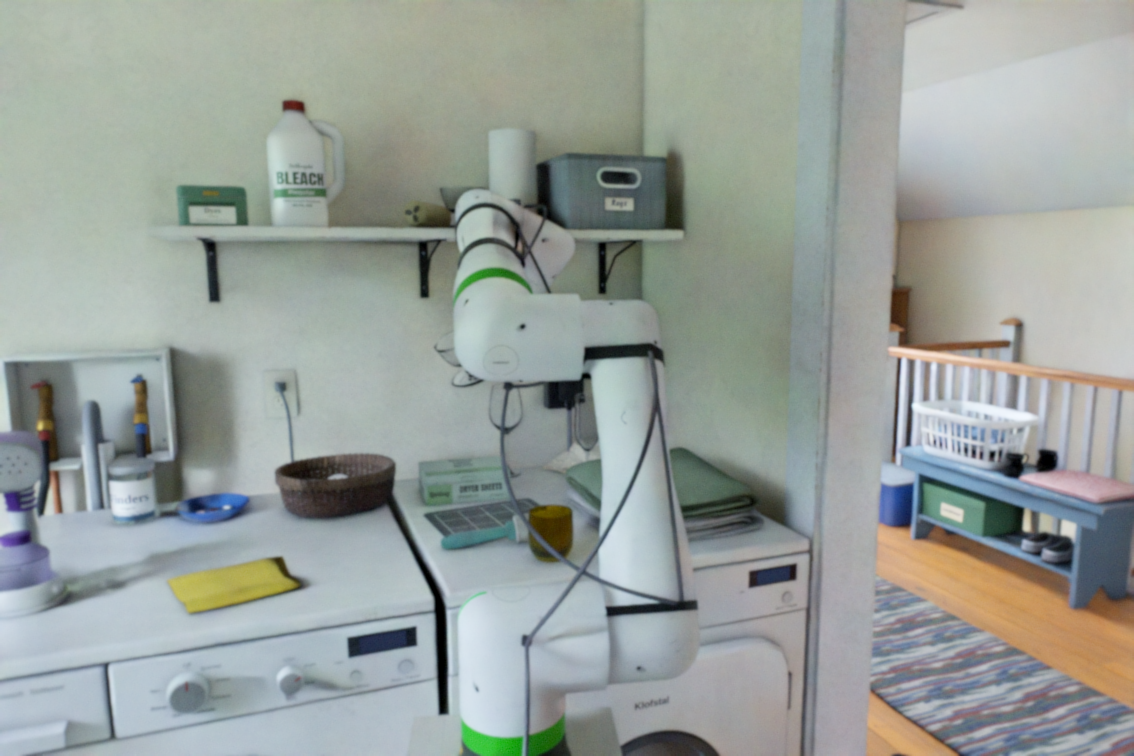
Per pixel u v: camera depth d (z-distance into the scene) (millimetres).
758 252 1669
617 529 1039
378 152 1905
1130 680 2734
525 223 1466
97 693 1088
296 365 1906
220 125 1778
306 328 1903
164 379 1727
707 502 1486
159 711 1120
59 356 1652
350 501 1619
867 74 1409
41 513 1660
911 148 5109
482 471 1725
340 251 1906
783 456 1628
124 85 1703
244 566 1349
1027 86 4088
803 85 1471
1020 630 3099
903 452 4093
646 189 1876
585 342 1101
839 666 1577
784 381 1610
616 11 2065
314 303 1901
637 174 1858
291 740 1198
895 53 1424
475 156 1988
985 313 5246
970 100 4425
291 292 1879
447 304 2015
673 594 1006
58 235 1698
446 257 1997
